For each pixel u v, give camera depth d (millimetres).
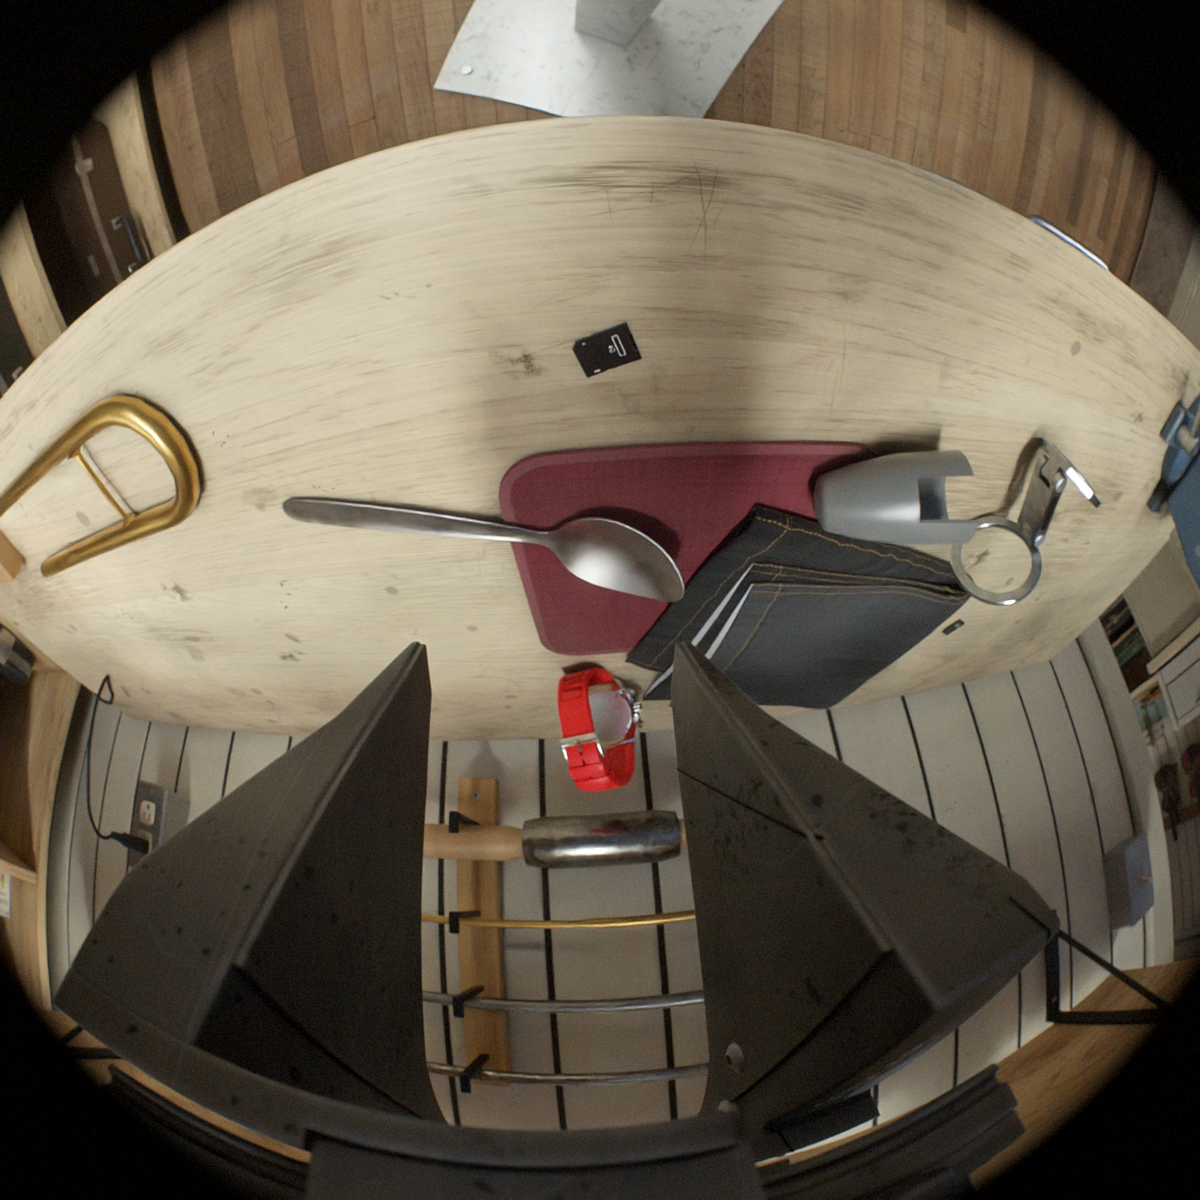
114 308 87
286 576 230
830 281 124
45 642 271
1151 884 214
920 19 236
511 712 392
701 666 82
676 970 329
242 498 181
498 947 326
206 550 204
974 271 109
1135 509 209
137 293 88
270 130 444
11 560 156
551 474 187
